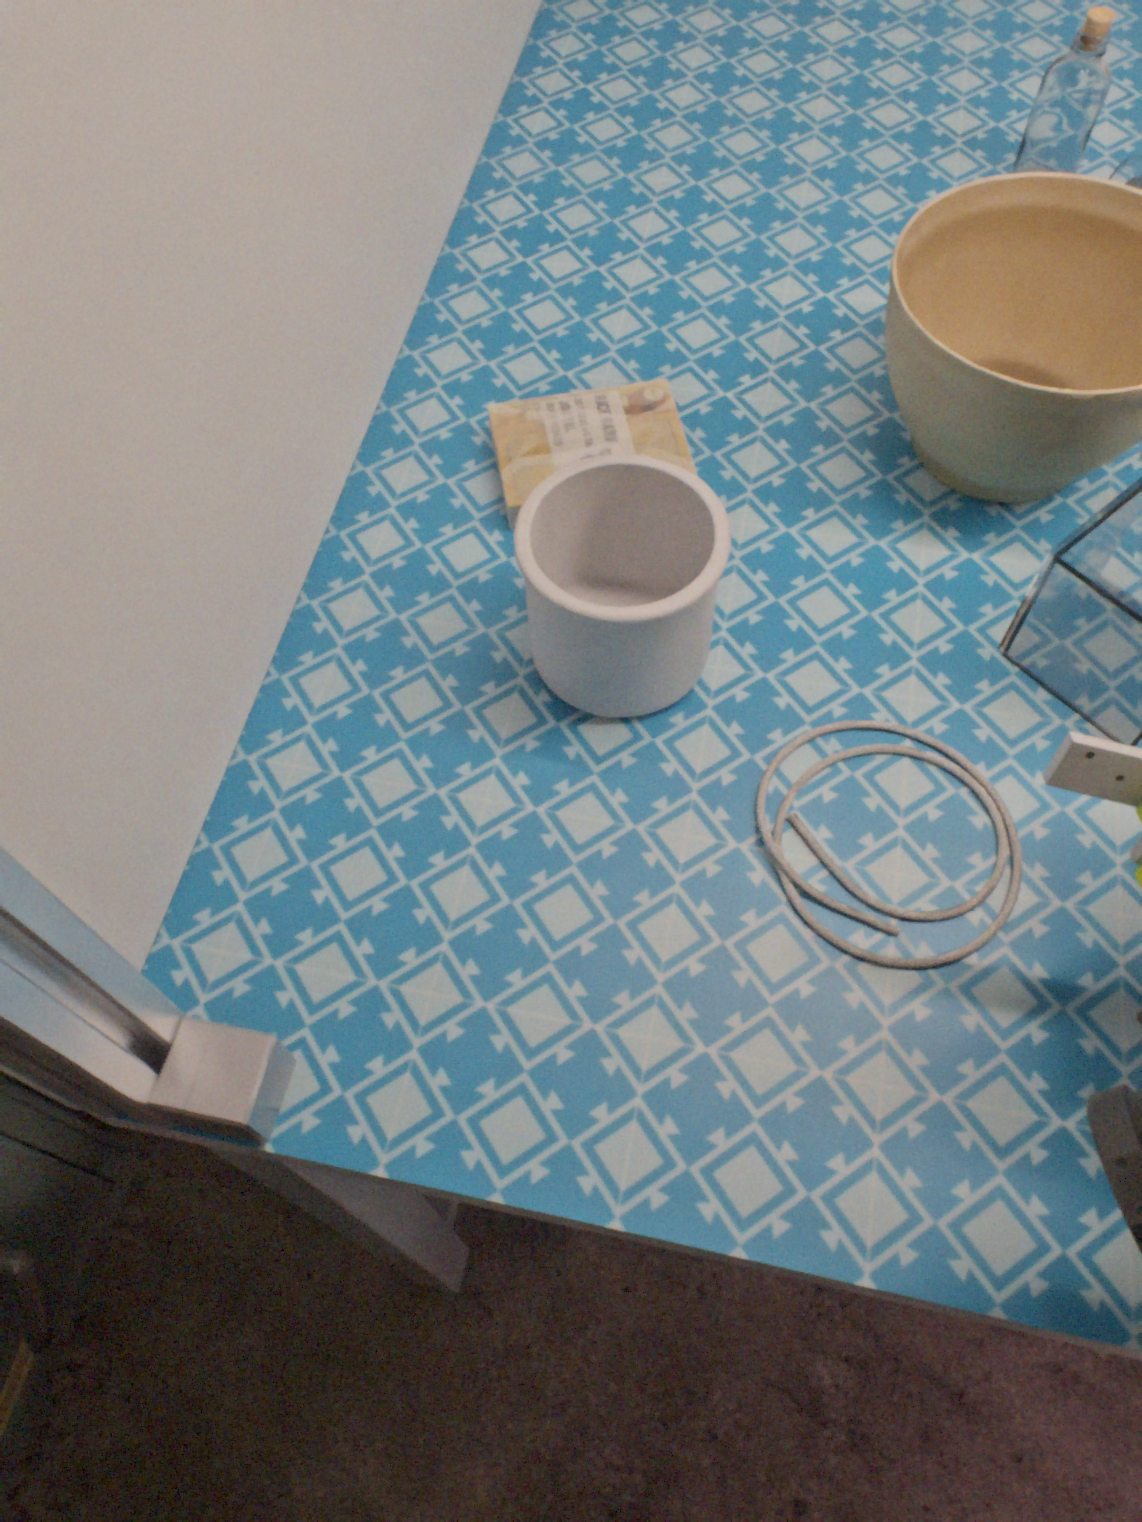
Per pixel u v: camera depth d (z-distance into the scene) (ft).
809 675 1.851
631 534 1.837
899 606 1.916
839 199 2.454
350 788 1.768
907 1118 1.501
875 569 1.956
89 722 1.384
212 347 1.524
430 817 1.739
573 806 1.743
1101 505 2.013
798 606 1.921
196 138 1.404
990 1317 1.398
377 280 2.073
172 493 1.485
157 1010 1.405
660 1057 1.548
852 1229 1.436
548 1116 1.513
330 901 1.674
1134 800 1.318
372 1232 2.607
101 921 1.493
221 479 1.610
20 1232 3.487
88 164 1.208
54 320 1.193
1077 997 1.576
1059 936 1.621
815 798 1.739
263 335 1.664
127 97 1.255
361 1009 1.592
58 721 1.320
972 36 2.740
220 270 1.512
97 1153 3.871
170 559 1.508
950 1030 1.558
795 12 2.813
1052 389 1.664
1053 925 1.629
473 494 2.064
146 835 1.572
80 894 1.431
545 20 2.825
